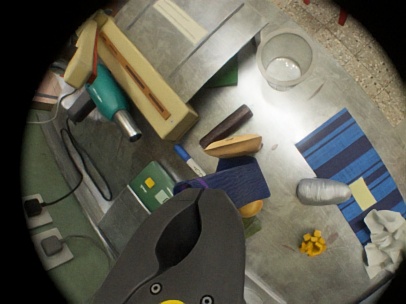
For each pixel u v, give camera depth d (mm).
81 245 390
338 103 324
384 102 1012
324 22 1052
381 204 316
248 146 223
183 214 116
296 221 363
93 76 187
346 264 344
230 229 97
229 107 377
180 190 190
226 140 228
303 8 1074
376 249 319
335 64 318
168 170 426
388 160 308
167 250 103
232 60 346
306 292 369
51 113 525
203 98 389
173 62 329
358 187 324
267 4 336
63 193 434
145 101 343
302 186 321
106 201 484
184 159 396
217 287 70
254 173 323
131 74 341
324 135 334
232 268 77
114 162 465
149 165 405
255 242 388
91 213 456
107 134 464
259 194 332
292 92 343
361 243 331
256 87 360
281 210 369
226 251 84
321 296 361
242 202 275
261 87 357
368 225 310
